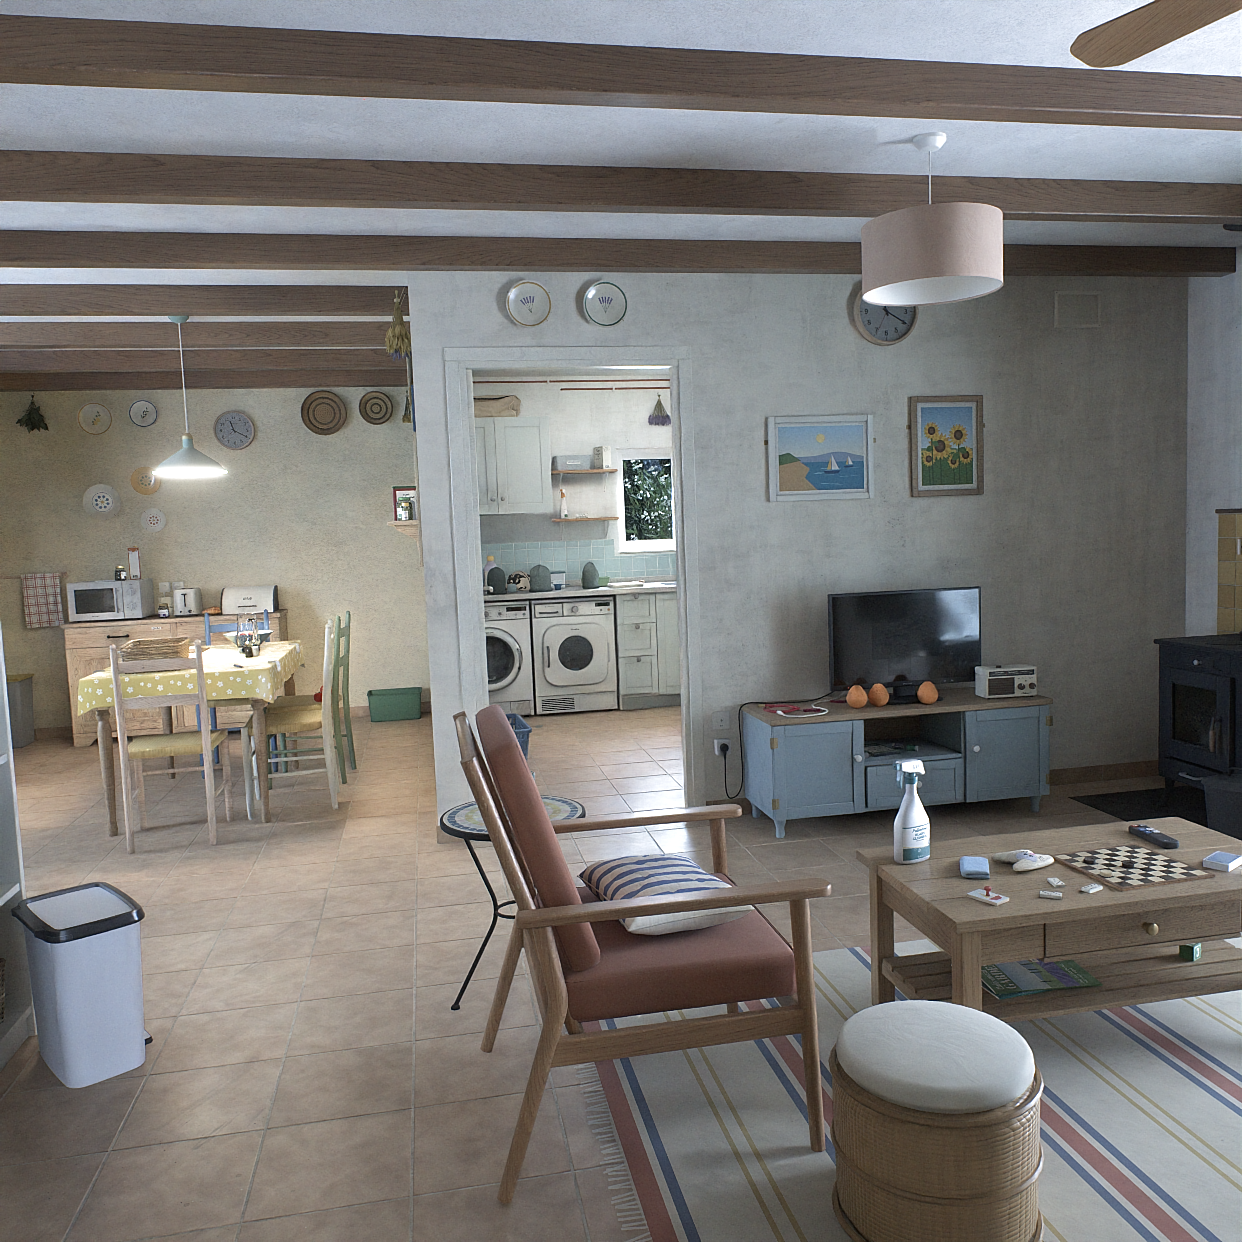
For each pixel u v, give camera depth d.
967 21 2.451
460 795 4.539
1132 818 4.496
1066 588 5.027
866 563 4.818
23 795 5.723
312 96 2.725
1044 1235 1.932
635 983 2.144
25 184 3.022
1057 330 4.911
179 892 4.031
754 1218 2.010
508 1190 2.082
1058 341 4.916
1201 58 2.705
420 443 4.388
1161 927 2.457
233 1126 2.404
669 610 7.598
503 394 7.827
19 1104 2.535
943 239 3.025
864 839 4.359
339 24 2.349
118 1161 2.285
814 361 4.693
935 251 3.032
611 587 7.606
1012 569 4.964
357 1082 2.576
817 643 4.803
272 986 3.149
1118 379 4.993
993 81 2.693
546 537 7.975
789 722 4.339
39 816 5.260
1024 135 3.211
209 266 3.945
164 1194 2.162
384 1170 2.215
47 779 6.097
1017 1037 1.972
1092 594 5.057
